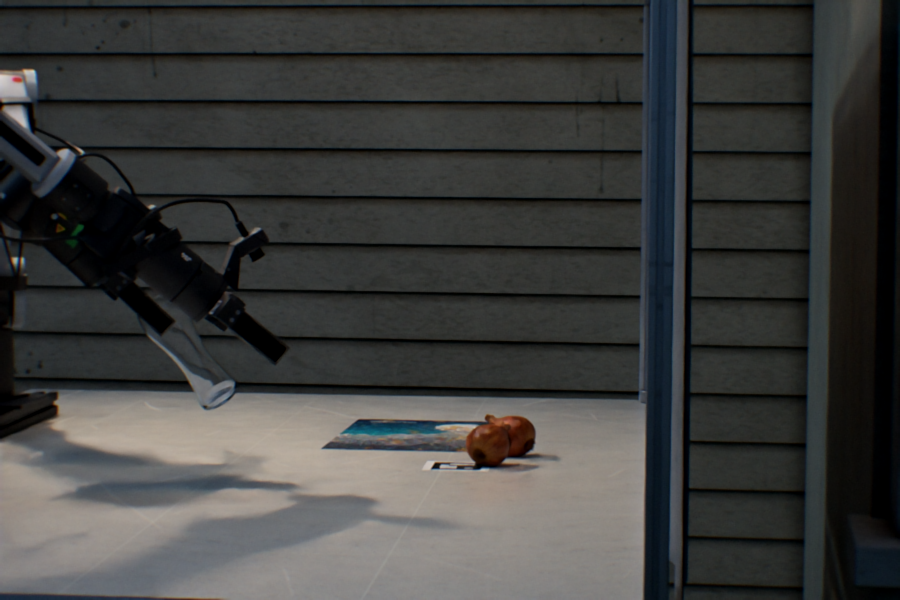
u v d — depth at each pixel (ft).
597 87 14.698
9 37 15.266
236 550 6.241
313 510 6.958
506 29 14.771
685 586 14.819
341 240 15.000
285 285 15.074
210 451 8.320
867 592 6.279
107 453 8.236
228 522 6.716
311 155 15.022
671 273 5.410
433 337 14.946
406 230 14.938
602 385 14.798
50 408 9.356
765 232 14.593
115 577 5.823
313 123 14.997
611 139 14.702
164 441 8.597
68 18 15.212
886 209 6.125
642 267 10.113
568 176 14.764
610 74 14.690
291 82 14.998
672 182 5.398
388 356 15.015
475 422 9.289
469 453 7.981
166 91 15.121
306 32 14.966
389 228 14.955
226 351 15.178
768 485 14.675
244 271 15.118
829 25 10.915
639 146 14.674
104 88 15.185
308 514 6.880
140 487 7.404
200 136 15.106
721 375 14.688
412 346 14.995
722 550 14.763
